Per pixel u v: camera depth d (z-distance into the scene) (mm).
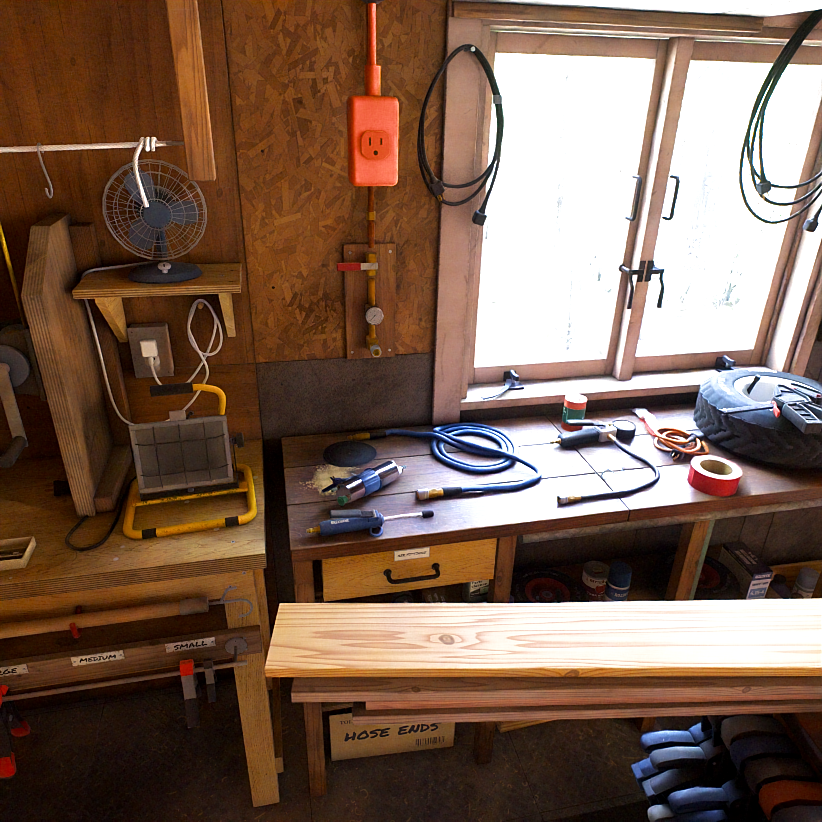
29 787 1777
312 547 1348
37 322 1224
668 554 2155
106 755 1867
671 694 979
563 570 2193
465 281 1672
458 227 1606
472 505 1497
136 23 1300
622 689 971
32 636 1881
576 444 1761
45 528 1385
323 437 1776
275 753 1685
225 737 1927
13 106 1316
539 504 1506
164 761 1854
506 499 1522
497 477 1609
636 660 996
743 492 1571
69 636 1909
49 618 1285
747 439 1660
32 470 1592
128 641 1963
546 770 1854
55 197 1404
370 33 696
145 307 1546
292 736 1934
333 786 1798
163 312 1560
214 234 1507
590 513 1478
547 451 1732
